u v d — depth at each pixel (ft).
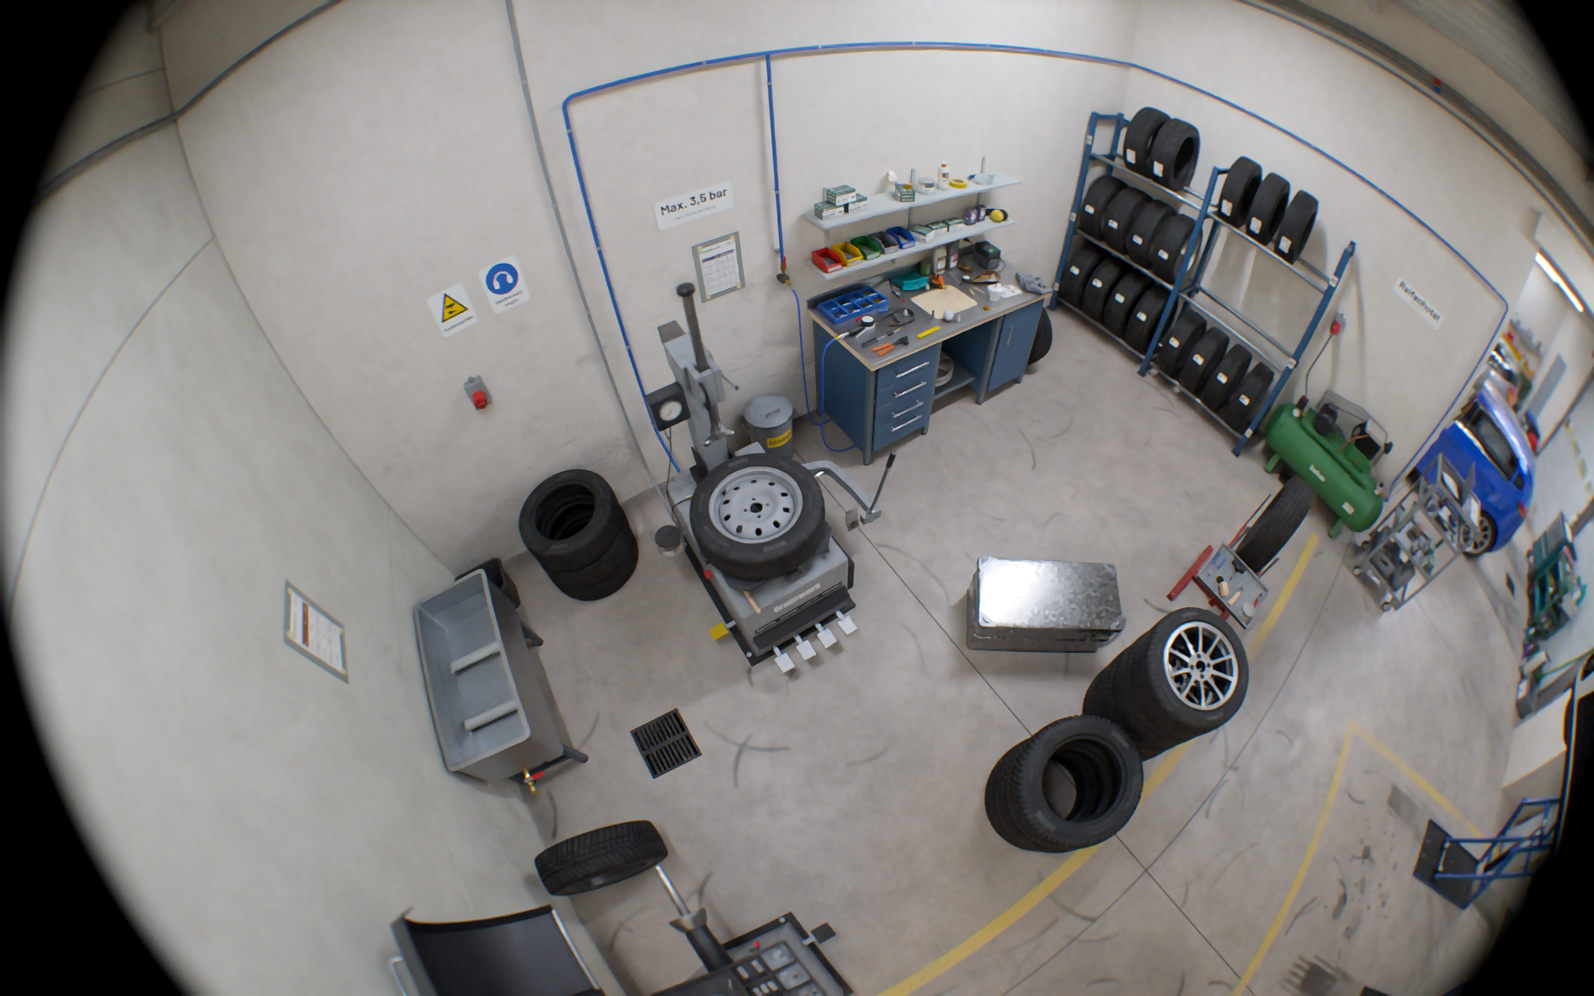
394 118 4.309
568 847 5.226
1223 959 4.326
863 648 9.223
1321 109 6.476
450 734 5.944
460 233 6.004
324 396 5.873
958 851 6.774
